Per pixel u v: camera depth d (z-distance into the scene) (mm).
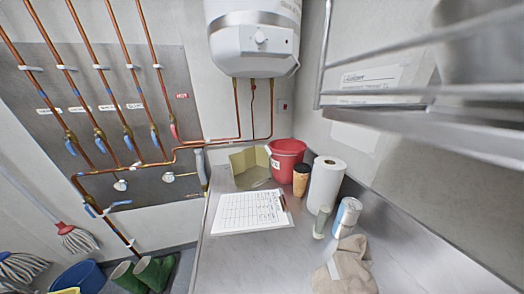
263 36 359
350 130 486
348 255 380
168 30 586
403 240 346
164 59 624
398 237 358
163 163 784
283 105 846
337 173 425
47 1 456
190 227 1139
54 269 877
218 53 444
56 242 872
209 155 904
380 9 333
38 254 815
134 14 535
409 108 263
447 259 266
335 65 159
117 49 564
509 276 203
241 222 503
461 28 68
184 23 590
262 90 814
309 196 537
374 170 418
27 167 653
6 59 483
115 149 731
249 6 354
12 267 690
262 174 817
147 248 1115
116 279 750
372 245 415
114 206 872
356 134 464
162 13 557
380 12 334
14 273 662
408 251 337
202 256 397
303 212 547
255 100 829
